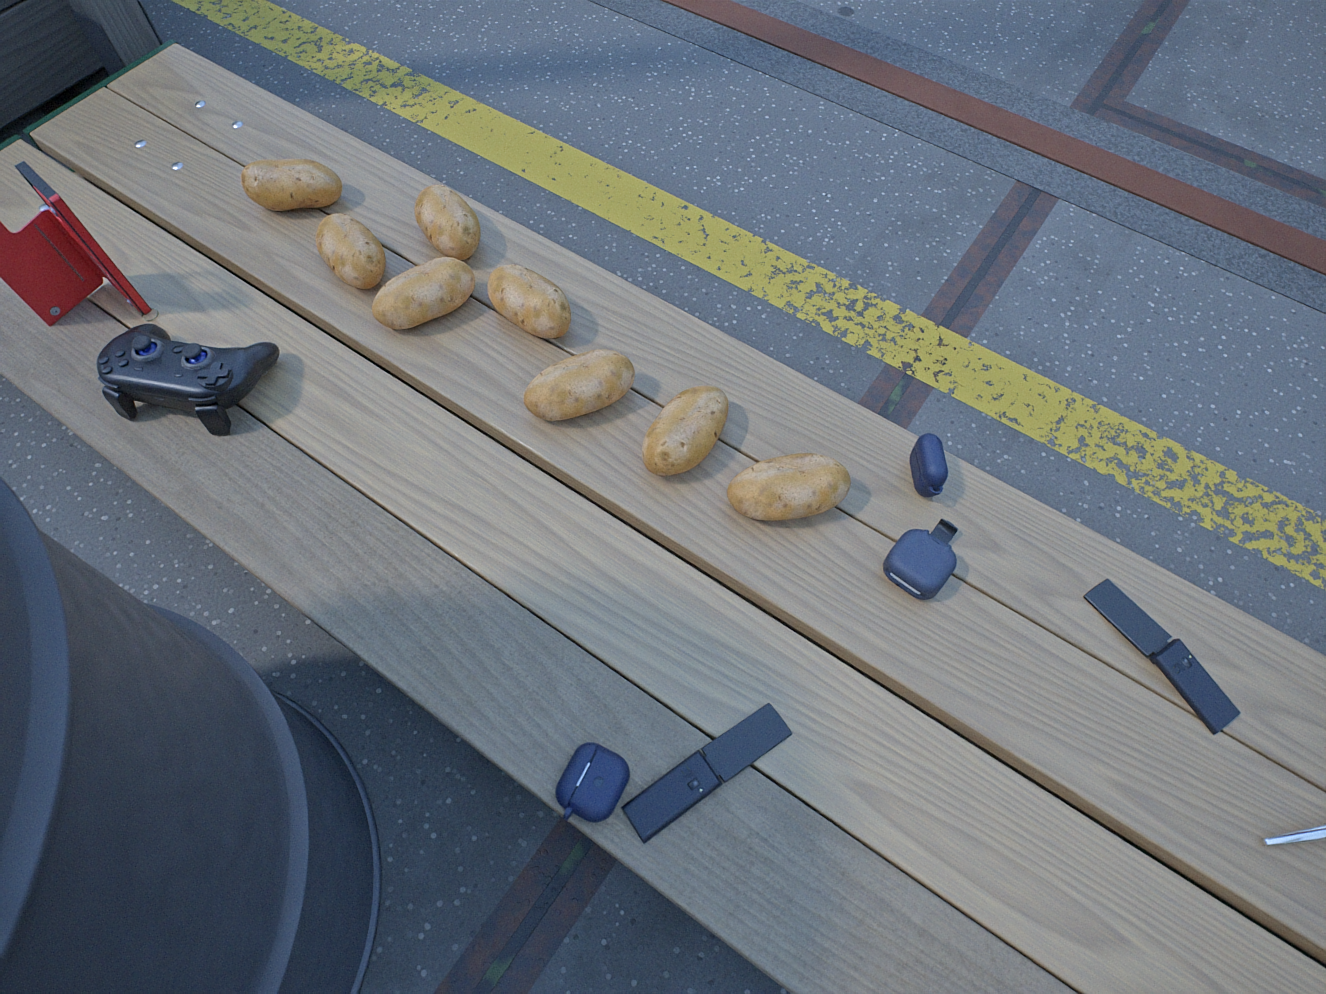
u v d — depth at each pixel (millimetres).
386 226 1017
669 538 810
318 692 887
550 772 699
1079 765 702
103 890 398
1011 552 801
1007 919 644
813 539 807
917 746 710
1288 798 688
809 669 743
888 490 834
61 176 1063
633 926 778
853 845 671
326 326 955
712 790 678
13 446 1041
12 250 864
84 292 954
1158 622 765
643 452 813
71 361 914
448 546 803
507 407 883
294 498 828
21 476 1019
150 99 1140
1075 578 787
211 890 496
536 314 885
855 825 678
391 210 1031
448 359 915
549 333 898
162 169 1069
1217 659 748
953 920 644
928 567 754
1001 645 754
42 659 374
